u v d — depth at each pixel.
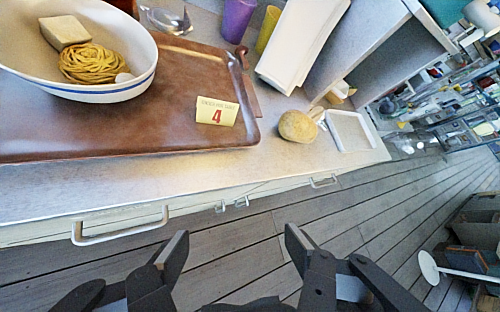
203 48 0.327
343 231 1.468
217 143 0.271
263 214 1.175
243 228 1.071
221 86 0.327
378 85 0.514
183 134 0.251
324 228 1.381
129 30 0.221
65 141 0.184
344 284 0.076
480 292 1.696
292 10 0.315
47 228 0.231
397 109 1.492
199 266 0.888
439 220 2.439
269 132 0.344
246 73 0.385
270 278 1.028
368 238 1.582
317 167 0.370
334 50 0.380
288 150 0.349
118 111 0.222
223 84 0.331
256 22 0.465
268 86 0.404
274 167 0.313
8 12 0.165
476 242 2.174
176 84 0.280
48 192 0.166
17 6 0.169
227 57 0.354
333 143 0.438
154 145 0.226
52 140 0.180
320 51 0.415
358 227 1.580
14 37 0.171
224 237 0.997
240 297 0.916
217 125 0.286
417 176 2.707
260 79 0.401
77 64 0.186
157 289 0.058
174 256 0.089
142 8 0.309
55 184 0.170
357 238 1.515
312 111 0.402
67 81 0.201
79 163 0.185
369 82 0.537
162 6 0.344
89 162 0.190
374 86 0.525
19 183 0.159
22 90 0.184
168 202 0.271
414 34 0.430
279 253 1.116
